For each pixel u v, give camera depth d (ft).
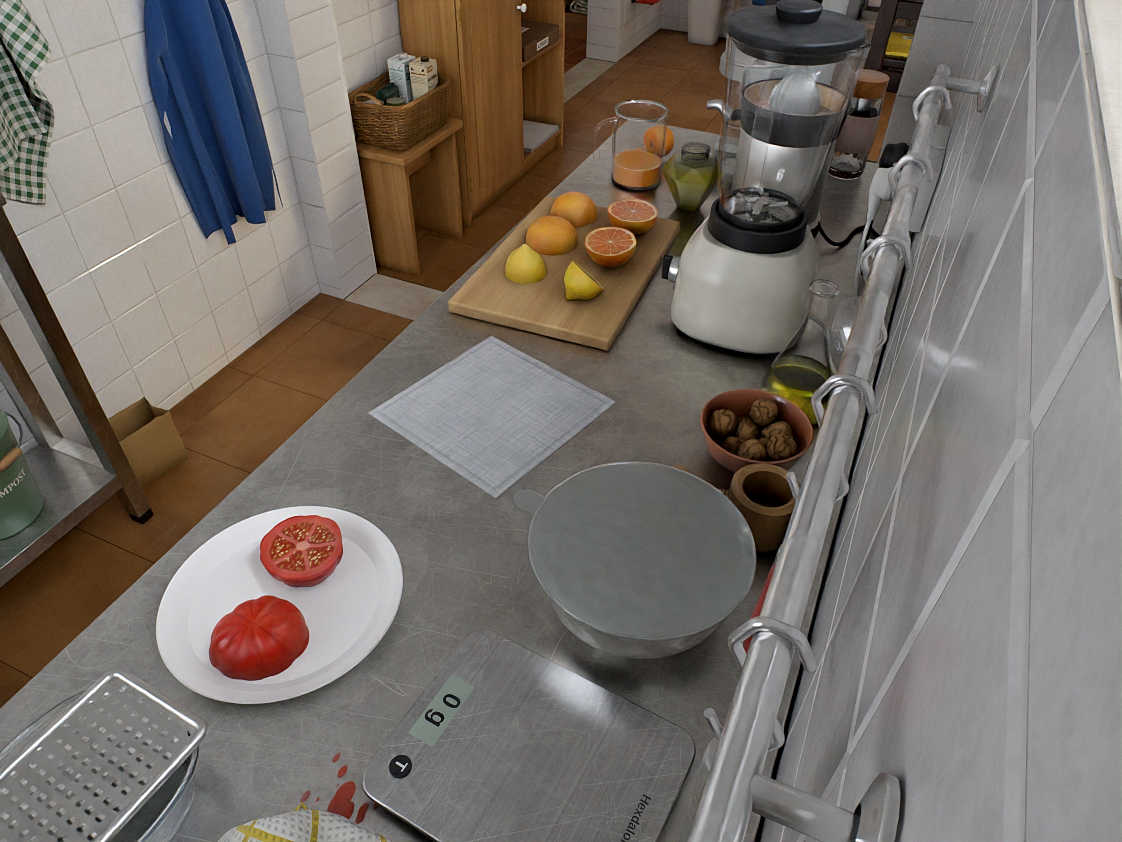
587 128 12.993
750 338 3.342
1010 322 0.753
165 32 6.197
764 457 2.762
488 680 2.189
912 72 5.287
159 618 2.329
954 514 0.730
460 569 2.546
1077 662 0.356
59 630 5.744
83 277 6.341
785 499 2.649
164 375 7.395
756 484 2.682
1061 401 0.511
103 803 1.798
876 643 0.956
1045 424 0.532
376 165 8.685
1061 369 0.539
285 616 2.269
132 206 6.564
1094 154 0.629
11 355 5.800
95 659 2.283
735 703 0.678
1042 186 0.808
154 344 7.184
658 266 3.966
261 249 8.081
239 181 7.179
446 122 9.178
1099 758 0.307
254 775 2.041
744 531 2.315
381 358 3.376
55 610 5.870
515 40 9.877
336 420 3.074
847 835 0.597
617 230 3.865
